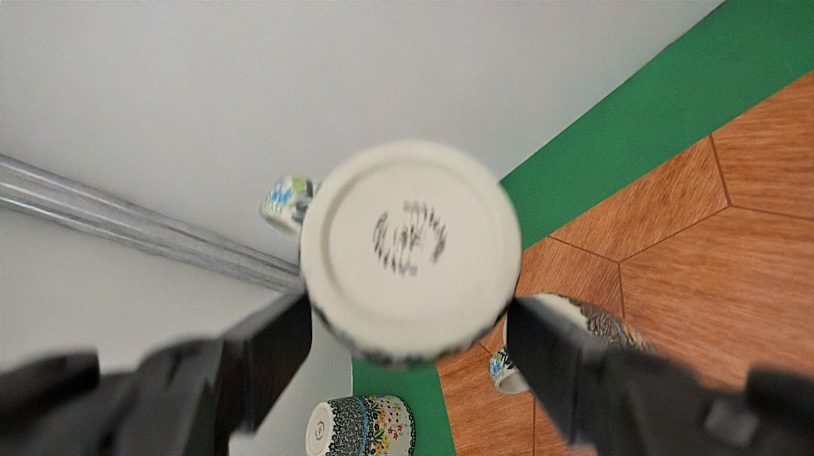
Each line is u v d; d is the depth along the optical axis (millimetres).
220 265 445
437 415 355
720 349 210
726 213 238
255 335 61
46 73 276
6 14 245
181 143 339
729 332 210
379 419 344
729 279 221
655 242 265
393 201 77
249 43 280
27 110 296
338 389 475
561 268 317
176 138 334
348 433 317
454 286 70
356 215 76
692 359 218
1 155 319
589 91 360
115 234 372
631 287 264
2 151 320
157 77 290
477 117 365
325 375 474
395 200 77
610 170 323
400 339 65
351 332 65
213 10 259
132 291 361
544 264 333
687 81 303
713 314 220
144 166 353
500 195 75
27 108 294
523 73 334
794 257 203
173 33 267
